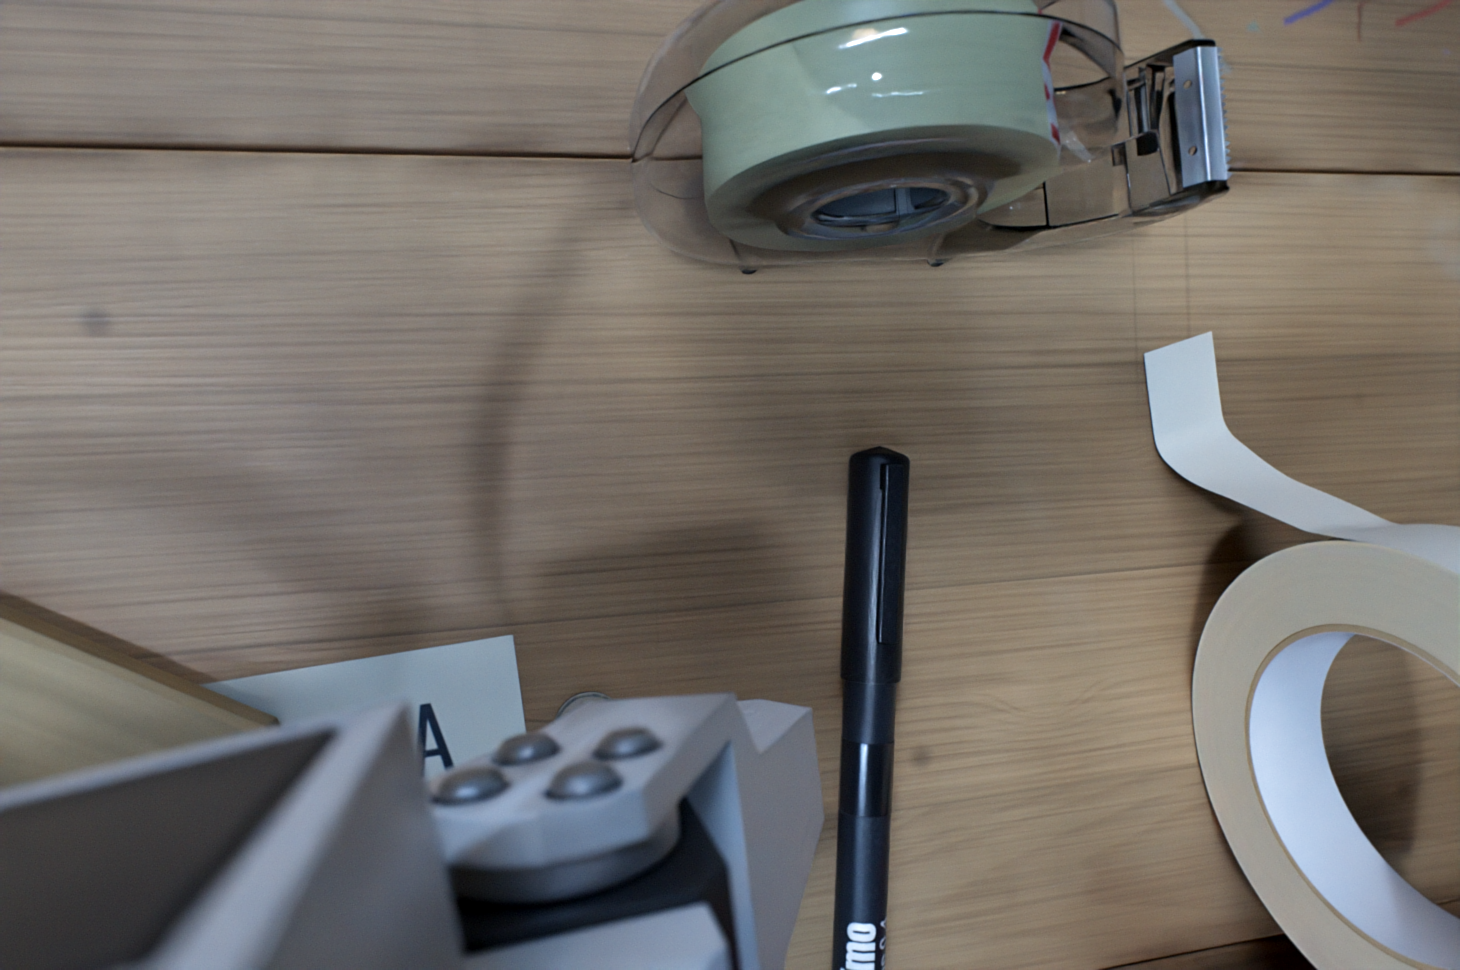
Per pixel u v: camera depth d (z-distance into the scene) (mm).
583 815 69
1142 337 206
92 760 150
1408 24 222
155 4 162
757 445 186
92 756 150
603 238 179
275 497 167
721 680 185
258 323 166
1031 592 200
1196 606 209
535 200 177
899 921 193
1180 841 208
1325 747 217
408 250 172
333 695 169
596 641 179
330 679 168
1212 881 210
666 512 182
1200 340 208
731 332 185
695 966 61
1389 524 172
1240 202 211
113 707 151
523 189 176
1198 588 209
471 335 174
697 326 184
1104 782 204
